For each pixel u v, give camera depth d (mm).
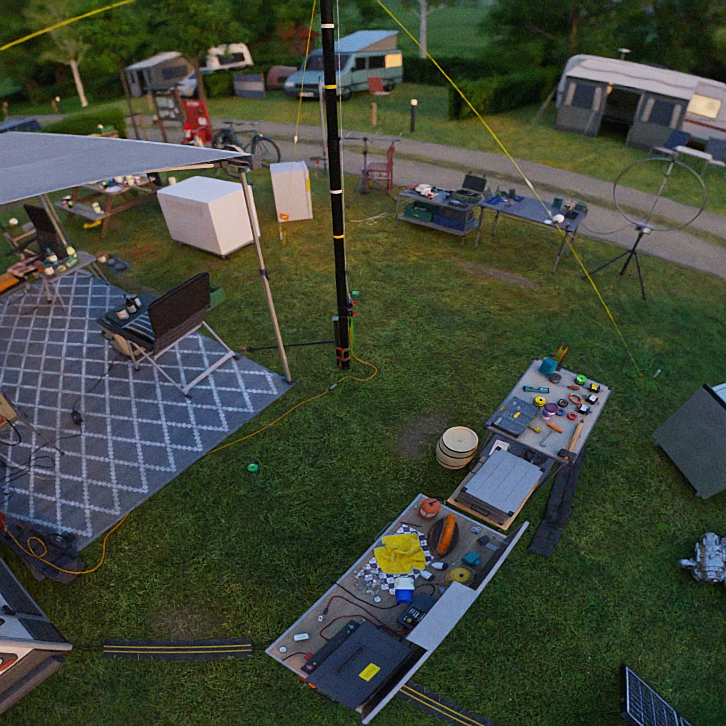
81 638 1958
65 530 2512
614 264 4970
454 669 1888
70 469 2898
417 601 1596
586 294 4471
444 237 5408
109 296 4600
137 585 2263
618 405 3281
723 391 2491
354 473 2916
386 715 1692
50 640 1533
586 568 2292
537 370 2699
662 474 2758
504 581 2283
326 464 2979
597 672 1780
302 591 2281
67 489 2762
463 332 3997
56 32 14959
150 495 2761
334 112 1952
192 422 3258
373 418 3283
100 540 2483
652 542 2375
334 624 1566
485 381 3542
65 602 2126
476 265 4902
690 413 2513
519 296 4434
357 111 11998
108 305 4467
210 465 2970
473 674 1856
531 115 12222
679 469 2778
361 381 3571
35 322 4285
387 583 1705
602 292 4490
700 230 5853
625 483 2740
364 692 1183
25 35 19585
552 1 12145
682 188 7370
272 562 2420
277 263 4995
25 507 2624
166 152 2035
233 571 2370
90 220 5503
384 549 1830
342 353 3457
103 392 3498
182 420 3275
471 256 5060
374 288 4567
